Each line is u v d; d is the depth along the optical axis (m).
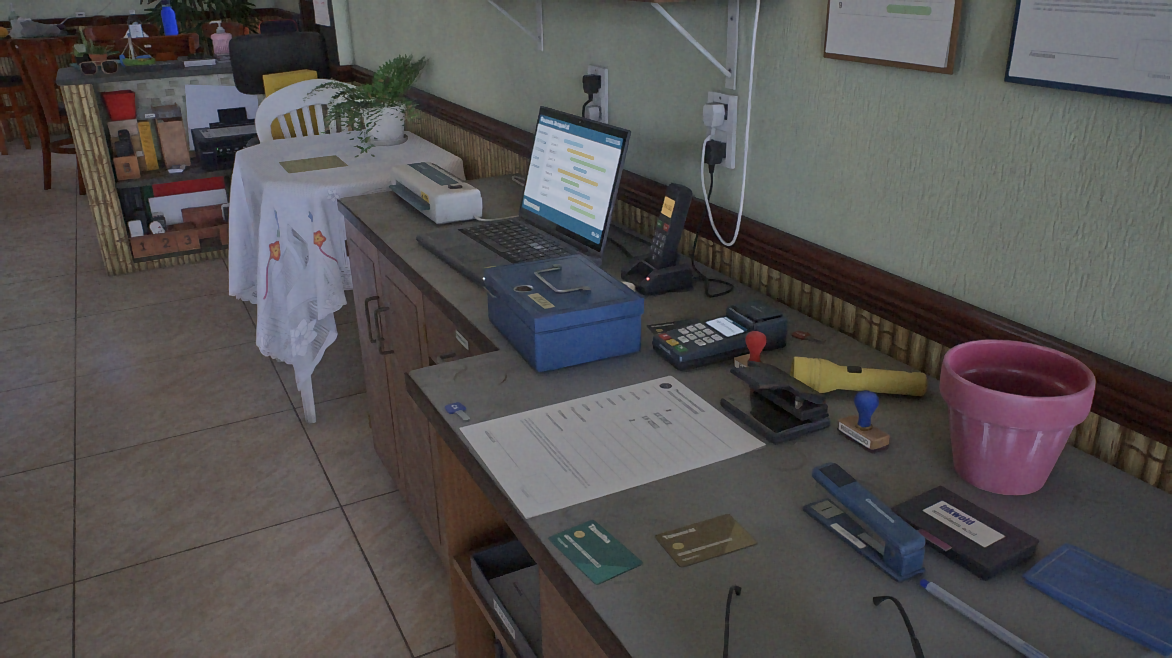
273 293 2.498
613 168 1.580
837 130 1.281
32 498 2.332
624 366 1.230
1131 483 0.942
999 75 1.031
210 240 4.190
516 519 0.917
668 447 1.029
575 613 0.818
